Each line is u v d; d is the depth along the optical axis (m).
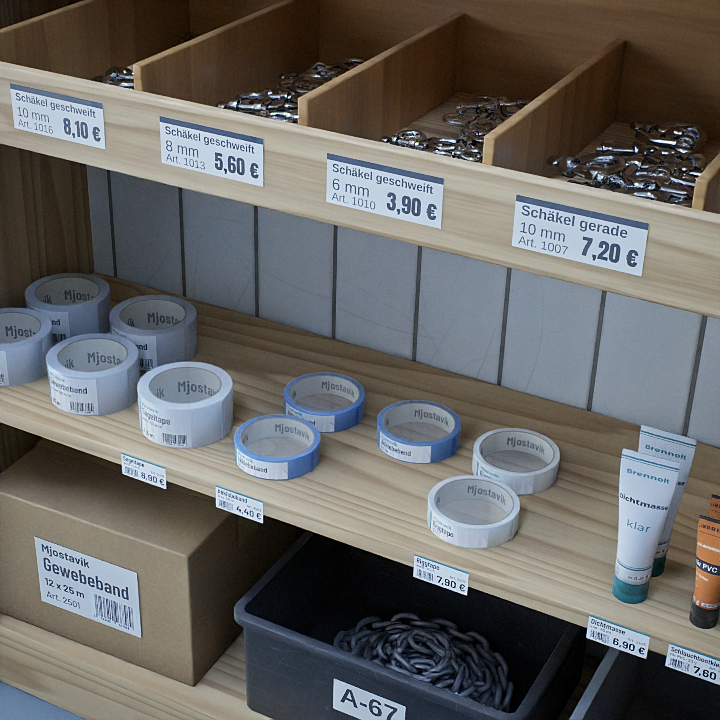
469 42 1.424
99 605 1.659
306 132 1.160
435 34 1.359
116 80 1.412
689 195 1.163
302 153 1.171
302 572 1.673
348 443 1.490
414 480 1.431
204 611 1.621
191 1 1.570
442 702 1.438
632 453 1.208
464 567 1.305
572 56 1.376
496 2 1.391
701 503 1.408
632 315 1.489
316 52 1.512
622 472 1.221
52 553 1.656
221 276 1.750
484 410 1.557
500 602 1.695
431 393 1.588
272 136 1.178
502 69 1.420
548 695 1.498
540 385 1.586
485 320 1.584
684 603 1.267
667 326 1.474
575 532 1.359
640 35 1.333
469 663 1.639
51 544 1.649
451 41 1.399
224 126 1.199
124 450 1.467
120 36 1.475
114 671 1.671
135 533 1.586
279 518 1.394
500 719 1.408
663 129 1.309
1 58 1.318
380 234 1.168
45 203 1.718
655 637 1.228
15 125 1.318
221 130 1.201
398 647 1.612
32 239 1.713
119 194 1.773
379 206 1.156
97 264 1.847
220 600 1.653
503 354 1.594
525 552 1.328
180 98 1.298
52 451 1.731
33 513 1.640
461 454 1.477
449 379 1.617
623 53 1.347
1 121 1.325
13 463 1.797
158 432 1.469
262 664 1.569
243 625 1.538
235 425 1.516
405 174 1.130
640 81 1.354
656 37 1.327
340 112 1.220
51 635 1.725
